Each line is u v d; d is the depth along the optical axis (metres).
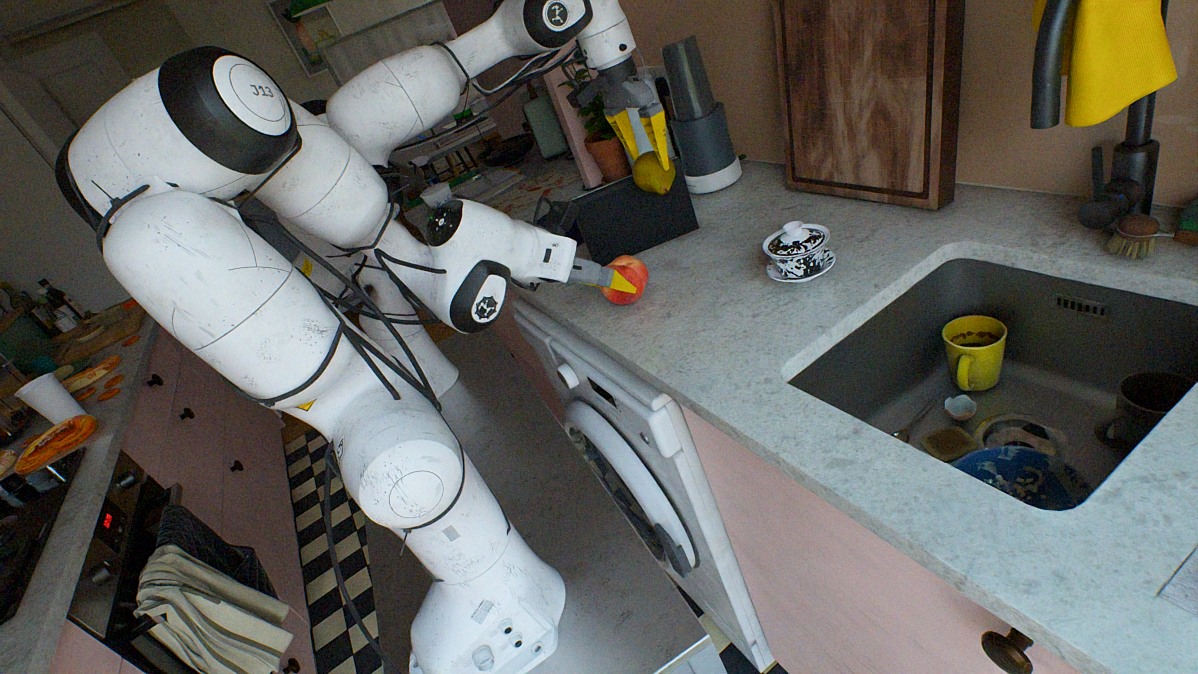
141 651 1.111
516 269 0.875
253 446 2.466
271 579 1.841
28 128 2.369
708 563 1.207
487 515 0.697
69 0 4.969
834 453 0.678
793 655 1.199
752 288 1.016
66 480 1.304
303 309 0.531
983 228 0.932
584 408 1.292
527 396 1.232
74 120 3.524
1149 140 0.750
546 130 2.094
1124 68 0.611
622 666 0.706
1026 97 0.902
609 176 1.636
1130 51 0.605
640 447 1.153
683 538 1.194
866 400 0.961
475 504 0.675
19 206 2.427
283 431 3.142
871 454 0.660
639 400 0.985
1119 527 0.514
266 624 1.286
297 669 1.567
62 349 2.328
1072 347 0.873
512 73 2.530
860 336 0.903
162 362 2.098
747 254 1.116
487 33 0.991
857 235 1.040
